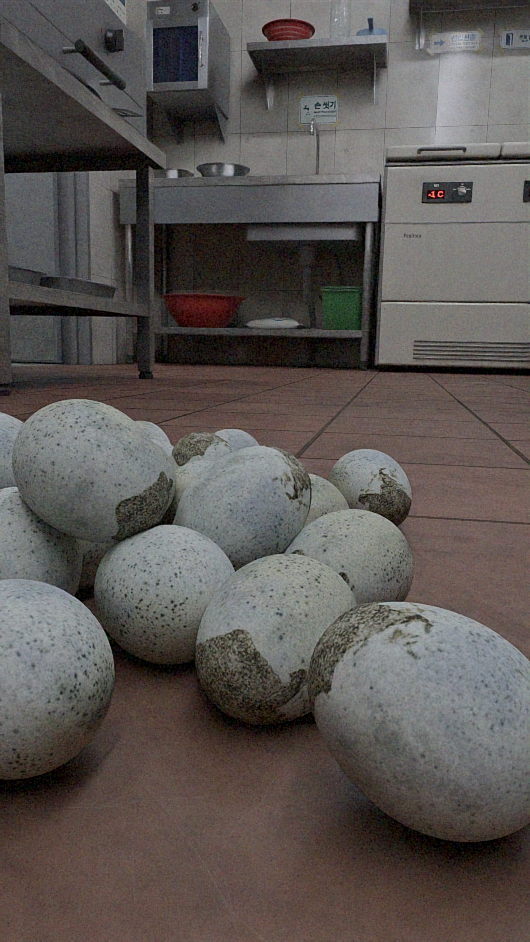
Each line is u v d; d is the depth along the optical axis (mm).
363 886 126
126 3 3403
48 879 126
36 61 1239
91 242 3163
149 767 161
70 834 138
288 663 167
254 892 124
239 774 159
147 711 185
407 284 3034
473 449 697
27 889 124
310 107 3671
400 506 352
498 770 122
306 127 3693
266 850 135
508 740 122
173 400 1237
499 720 123
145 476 208
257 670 165
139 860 132
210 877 128
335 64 3606
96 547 262
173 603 194
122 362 3591
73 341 3180
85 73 1531
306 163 3722
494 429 883
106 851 134
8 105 1541
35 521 220
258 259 3848
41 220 3086
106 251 3327
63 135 1755
